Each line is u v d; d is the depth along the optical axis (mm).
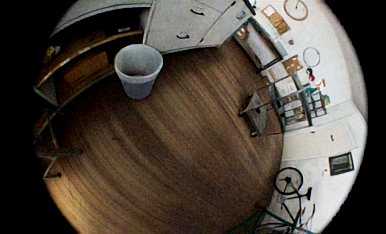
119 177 404
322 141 1167
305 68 1562
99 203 252
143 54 479
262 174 1209
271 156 1534
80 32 147
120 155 453
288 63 1856
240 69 1682
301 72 1710
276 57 2017
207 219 582
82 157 297
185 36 687
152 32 435
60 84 203
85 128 355
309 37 995
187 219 509
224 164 855
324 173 699
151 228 353
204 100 935
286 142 2189
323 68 1119
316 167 956
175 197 542
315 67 1309
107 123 454
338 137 760
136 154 511
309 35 961
